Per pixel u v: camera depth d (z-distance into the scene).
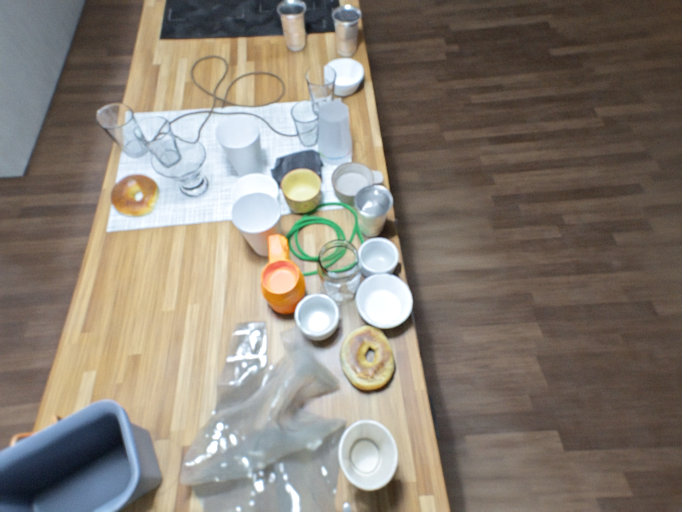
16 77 2.128
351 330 0.732
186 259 0.809
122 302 0.766
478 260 1.834
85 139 2.221
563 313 1.708
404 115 2.297
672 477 1.430
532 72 2.445
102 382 0.696
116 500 0.499
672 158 2.103
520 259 1.834
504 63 2.490
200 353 0.716
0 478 0.538
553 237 1.889
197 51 1.127
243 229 0.768
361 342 0.694
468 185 2.045
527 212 1.959
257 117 0.998
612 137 2.181
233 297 0.767
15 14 2.174
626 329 1.675
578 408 1.531
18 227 1.949
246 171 0.871
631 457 1.457
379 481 0.551
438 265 1.823
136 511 0.608
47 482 0.608
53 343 1.675
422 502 0.606
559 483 1.418
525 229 1.912
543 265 1.818
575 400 1.544
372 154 0.942
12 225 1.954
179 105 1.025
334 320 0.725
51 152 2.175
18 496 0.591
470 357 1.620
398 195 2.021
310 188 0.877
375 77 2.457
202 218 0.855
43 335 1.692
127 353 0.719
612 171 2.071
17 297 1.776
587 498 1.399
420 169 2.102
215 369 0.702
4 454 0.522
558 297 1.743
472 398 1.545
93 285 0.784
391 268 0.730
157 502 0.612
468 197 2.009
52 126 2.266
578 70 2.441
